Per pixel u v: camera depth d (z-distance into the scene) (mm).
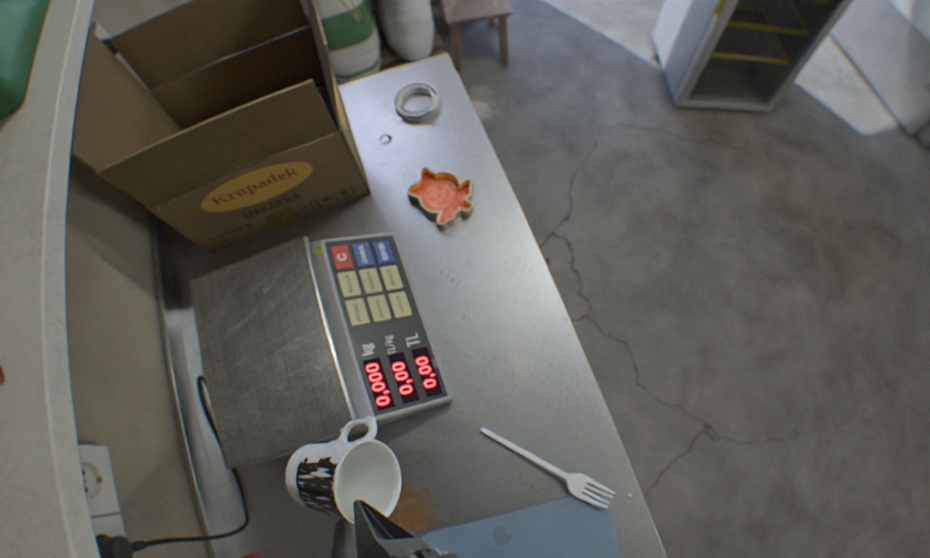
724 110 1886
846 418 1458
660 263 1669
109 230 638
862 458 1408
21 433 191
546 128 1862
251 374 618
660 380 1537
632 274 1658
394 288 718
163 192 599
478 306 757
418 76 910
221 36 668
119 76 605
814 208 1728
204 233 733
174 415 663
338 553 367
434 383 680
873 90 1941
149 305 697
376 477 459
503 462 680
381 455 450
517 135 1854
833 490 1380
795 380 1514
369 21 1537
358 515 390
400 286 724
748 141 1833
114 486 428
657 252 1682
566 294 1642
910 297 1592
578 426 693
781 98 1911
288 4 668
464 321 750
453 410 706
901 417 1443
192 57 678
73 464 198
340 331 657
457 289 766
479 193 820
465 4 1715
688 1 1592
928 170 1787
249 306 649
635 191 1763
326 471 398
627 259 1677
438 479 674
